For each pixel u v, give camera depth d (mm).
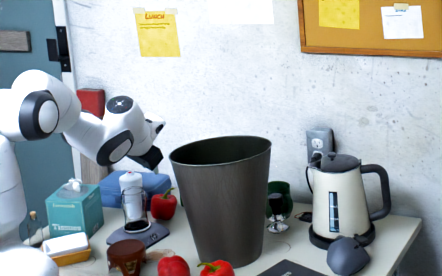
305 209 2428
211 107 2558
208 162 2232
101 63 2707
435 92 2237
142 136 2159
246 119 2512
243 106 2507
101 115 2709
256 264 2128
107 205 2539
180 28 2547
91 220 2352
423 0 2186
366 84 2319
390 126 2314
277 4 2387
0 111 1705
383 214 2211
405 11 2213
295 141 2455
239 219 2085
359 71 2320
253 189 2091
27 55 2840
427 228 2329
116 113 2074
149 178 2557
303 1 2336
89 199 2345
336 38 2316
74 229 2324
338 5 2292
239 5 2440
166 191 2441
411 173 2316
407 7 2207
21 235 3032
